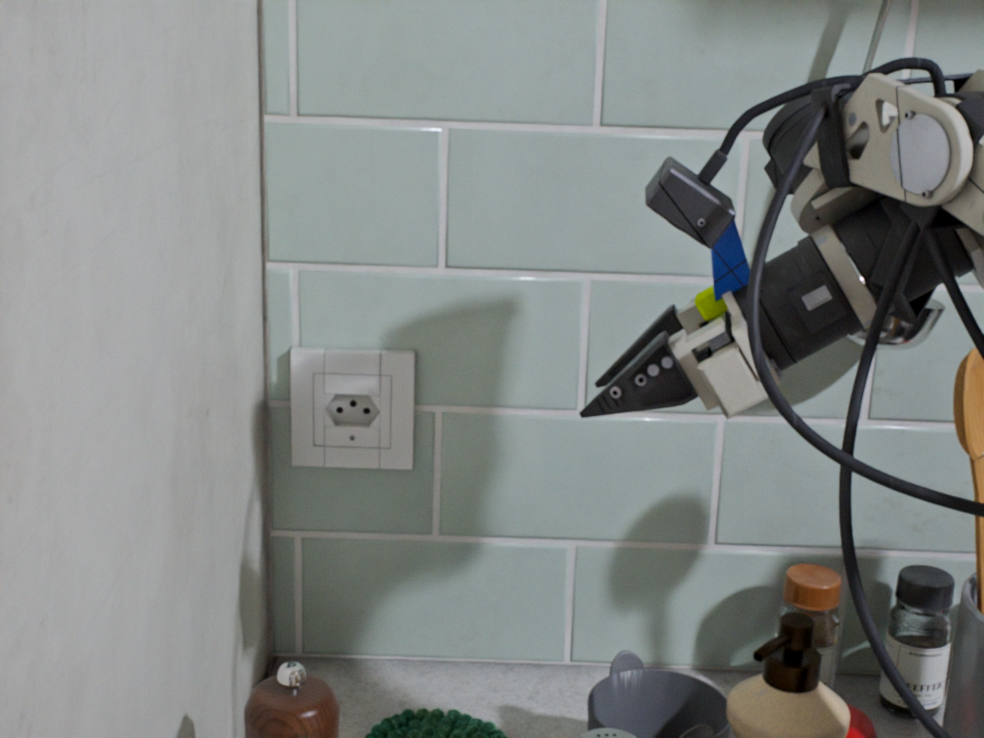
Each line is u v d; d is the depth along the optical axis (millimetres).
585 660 1100
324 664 1091
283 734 719
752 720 806
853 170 718
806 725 798
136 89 637
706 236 745
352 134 976
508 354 1024
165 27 689
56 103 521
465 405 1037
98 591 600
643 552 1072
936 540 1068
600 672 1093
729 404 704
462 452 1048
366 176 985
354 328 1019
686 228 745
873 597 1083
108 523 613
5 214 470
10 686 491
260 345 1012
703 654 1098
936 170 670
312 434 1034
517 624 1091
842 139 718
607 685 948
